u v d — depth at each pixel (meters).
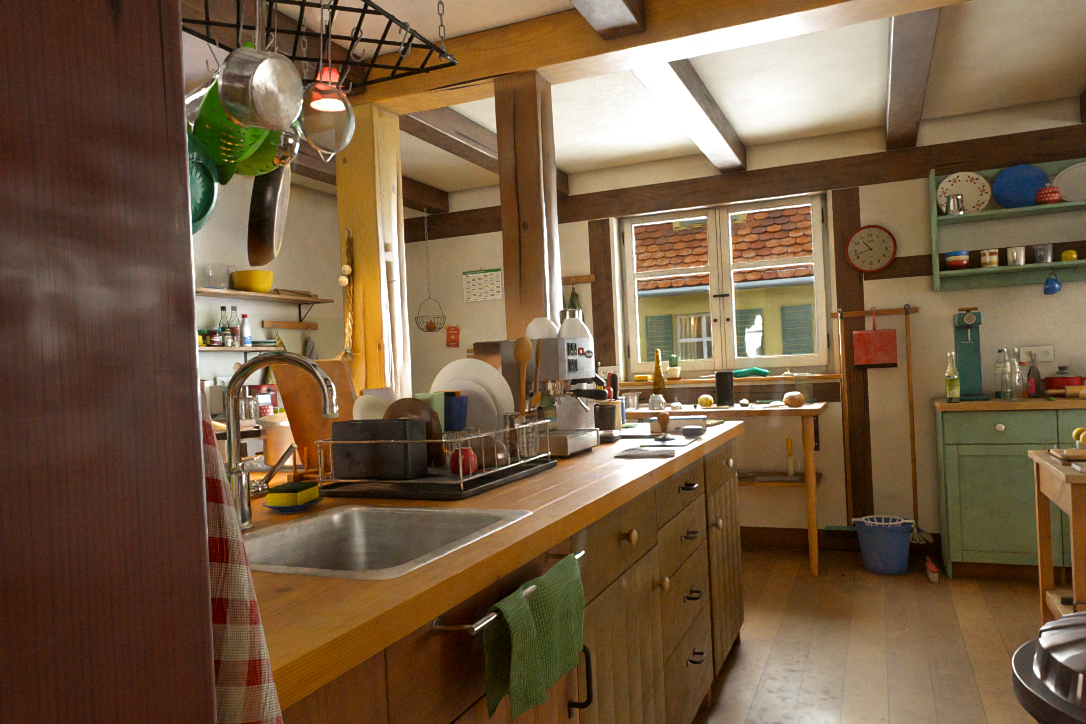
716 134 3.899
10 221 0.328
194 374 0.413
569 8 2.749
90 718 0.352
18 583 0.325
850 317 4.477
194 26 2.441
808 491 4.054
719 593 2.717
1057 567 3.754
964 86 3.778
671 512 2.154
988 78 3.681
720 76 3.485
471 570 1.045
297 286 5.040
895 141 4.193
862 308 4.451
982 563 3.879
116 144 0.376
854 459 4.487
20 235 0.332
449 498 1.578
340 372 1.951
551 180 2.940
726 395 4.344
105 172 0.370
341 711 0.833
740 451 4.742
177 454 0.401
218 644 0.447
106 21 0.374
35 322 0.336
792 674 2.828
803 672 2.841
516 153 2.870
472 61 2.909
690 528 2.356
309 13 2.691
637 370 5.083
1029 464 3.745
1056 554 3.703
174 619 0.395
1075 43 3.299
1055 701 1.088
